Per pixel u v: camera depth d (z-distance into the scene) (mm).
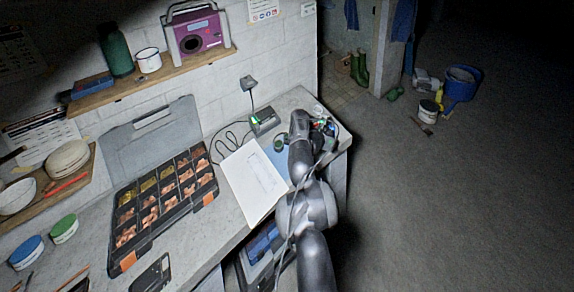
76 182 1081
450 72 2856
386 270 1662
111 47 1046
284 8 1653
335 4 3401
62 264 1167
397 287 1610
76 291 1094
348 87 3008
